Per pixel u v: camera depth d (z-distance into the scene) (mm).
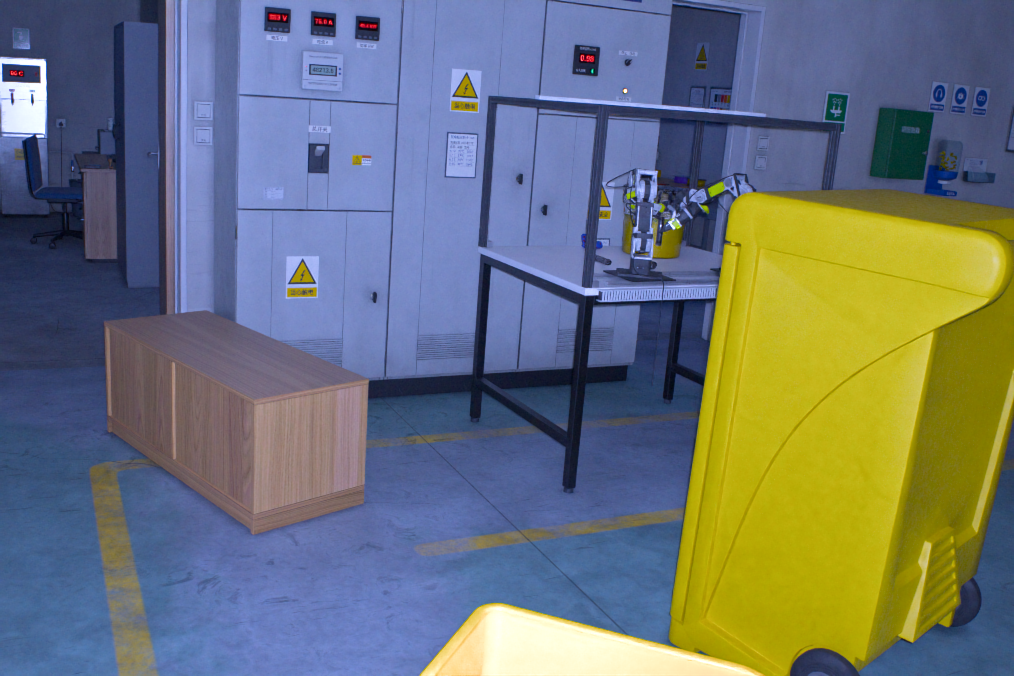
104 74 9848
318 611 2834
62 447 3885
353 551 3217
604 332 5228
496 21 4540
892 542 2320
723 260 2518
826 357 2355
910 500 2395
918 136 6507
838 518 2400
